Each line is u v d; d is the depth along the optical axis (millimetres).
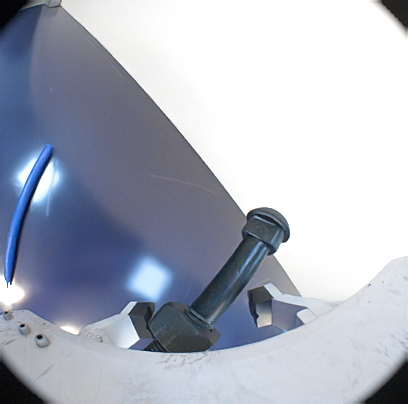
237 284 71
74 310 80
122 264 130
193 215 214
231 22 101
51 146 96
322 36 71
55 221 95
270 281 328
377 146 112
